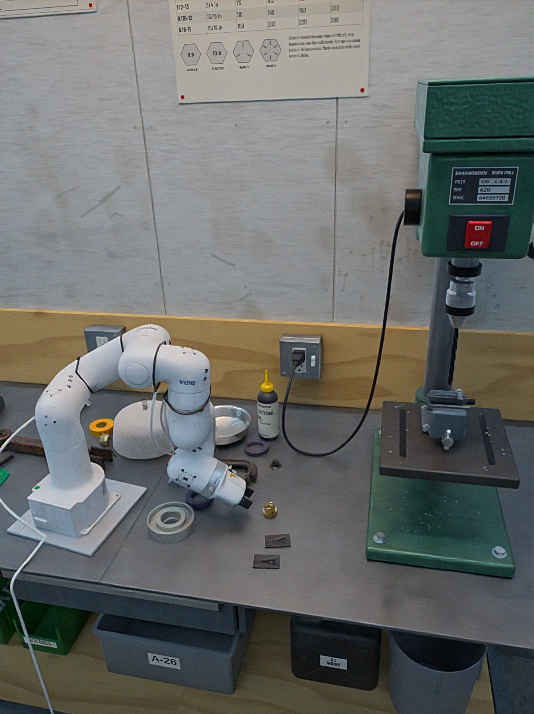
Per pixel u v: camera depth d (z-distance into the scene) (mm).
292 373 1347
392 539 1048
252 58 1218
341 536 1101
